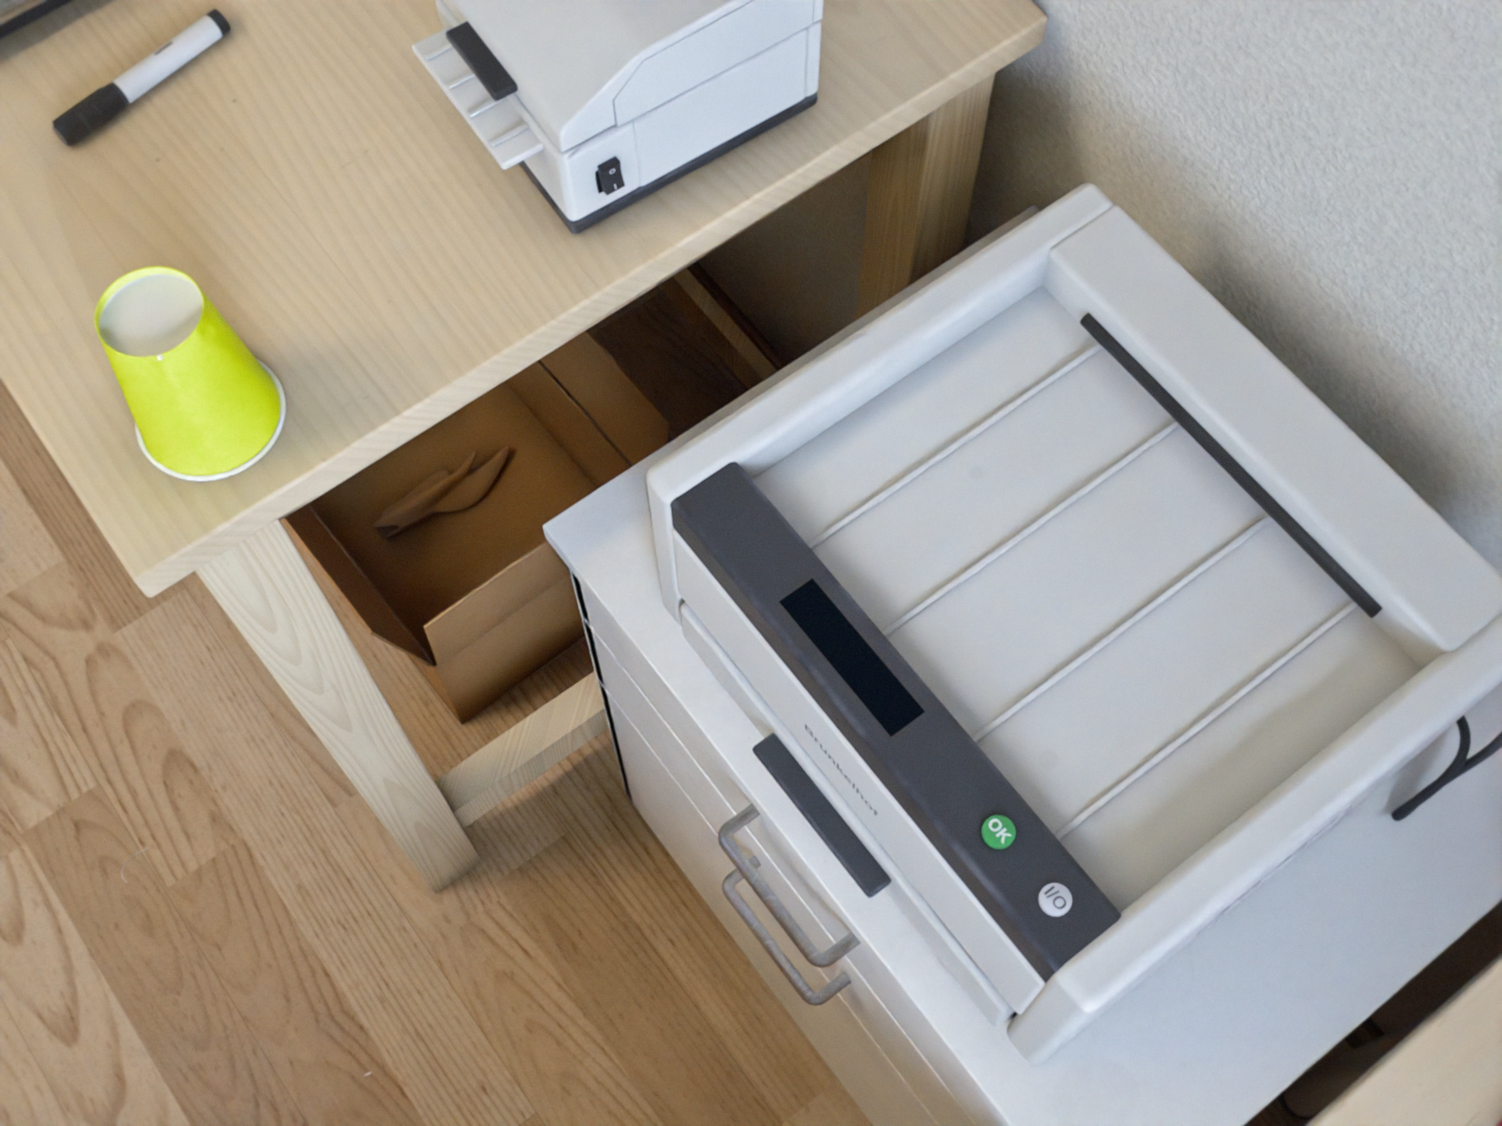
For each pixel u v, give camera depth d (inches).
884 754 35.39
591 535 46.21
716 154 42.35
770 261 73.03
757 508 37.82
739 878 50.58
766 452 38.95
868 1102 61.46
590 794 72.46
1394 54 36.00
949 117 47.23
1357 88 37.49
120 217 42.14
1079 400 40.46
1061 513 39.18
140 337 35.81
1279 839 34.48
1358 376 43.37
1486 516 42.29
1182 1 40.73
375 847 71.52
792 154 42.87
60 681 74.77
